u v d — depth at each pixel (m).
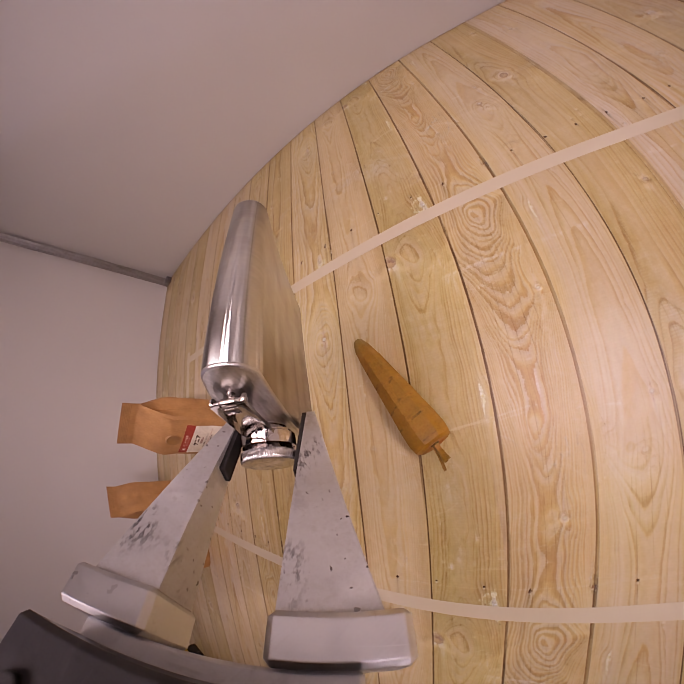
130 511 0.433
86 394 0.565
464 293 0.205
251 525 0.339
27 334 0.453
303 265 0.343
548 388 0.154
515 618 0.124
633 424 0.110
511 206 0.182
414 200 0.247
